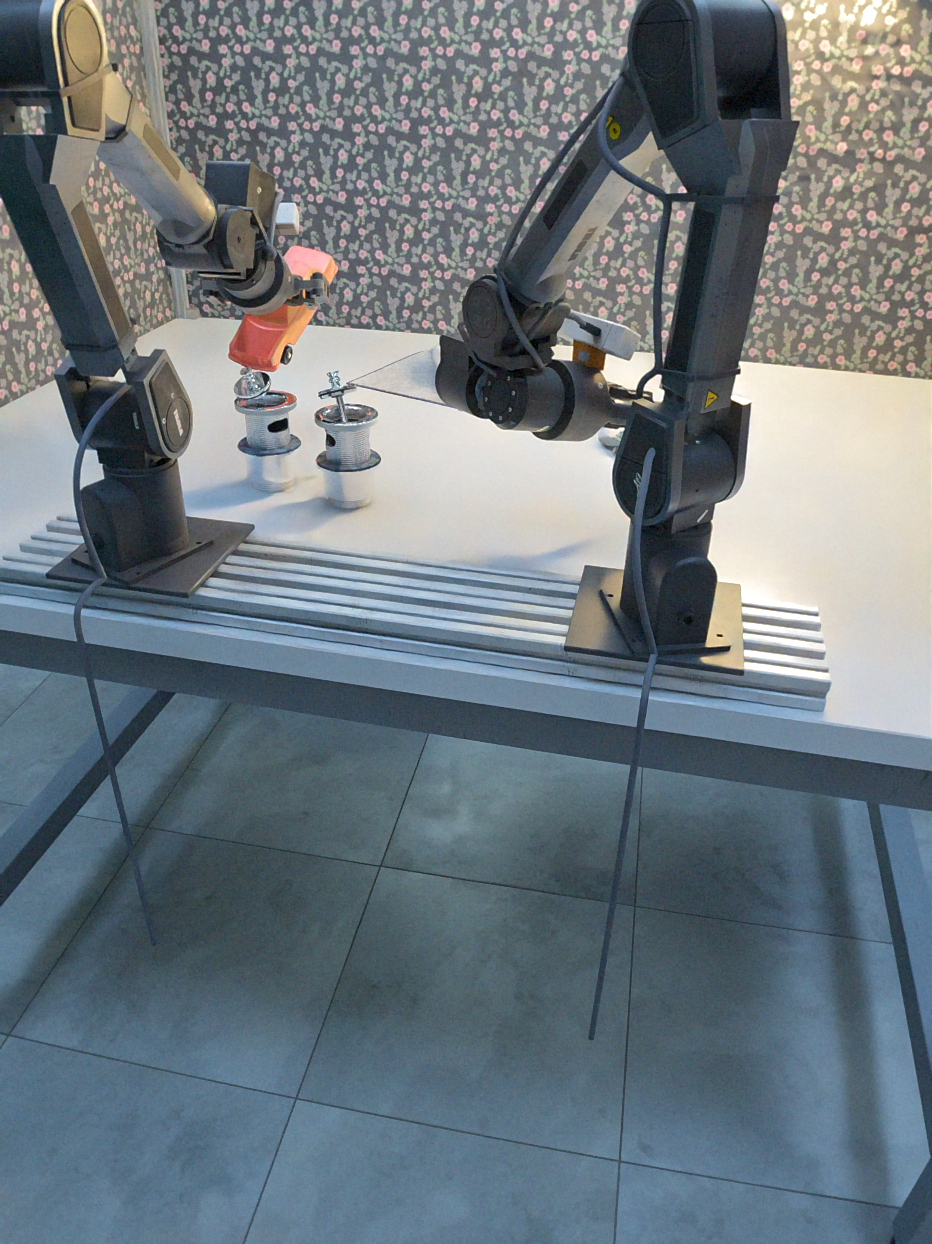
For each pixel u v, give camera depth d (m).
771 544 0.965
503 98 1.413
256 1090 1.290
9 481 1.061
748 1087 1.308
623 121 0.616
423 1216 1.150
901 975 1.252
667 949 1.514
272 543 0.876
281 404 1.004
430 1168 1.203
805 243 1.426
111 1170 1.185
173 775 1.846
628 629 0.739
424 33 1.389
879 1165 1.211
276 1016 1.392
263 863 1.655
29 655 0.874
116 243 1.483
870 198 1.373
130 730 1.632
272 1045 1.350
